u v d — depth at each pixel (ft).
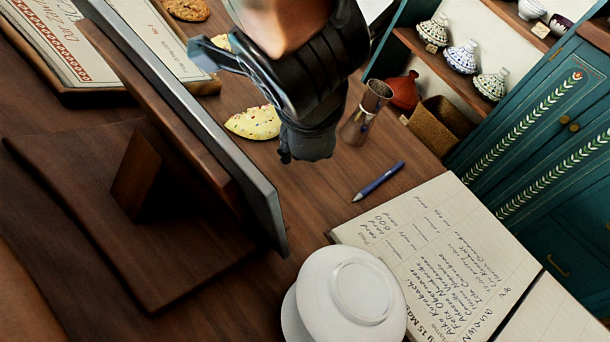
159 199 1.023
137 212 1.004
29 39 1.285
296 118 0.767
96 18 0.828
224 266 1.064
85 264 0.964
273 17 0.519
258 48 0.640
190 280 0.998
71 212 0.987
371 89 1.664
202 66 0.949
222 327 1.010
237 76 1.714
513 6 5.180
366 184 1.642
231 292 1.079
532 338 1.438
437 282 1.402
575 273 5.092
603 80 4.187
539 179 4.967
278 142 1.560
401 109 6.664
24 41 1.244
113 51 0.866
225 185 0.779
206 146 0.810
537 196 5.063
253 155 1.451
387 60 6.575
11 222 0.967
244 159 0.653
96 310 0.913
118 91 1.279
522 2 4.851
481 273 1.542
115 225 1.002
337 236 1.327
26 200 1.009
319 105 0.915
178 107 0.759
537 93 4.627
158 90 0.840
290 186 1.435
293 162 1.525
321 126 1.009
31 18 1.336
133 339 0.907
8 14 1.314
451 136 5.936
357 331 0.871
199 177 1.133
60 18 1.391
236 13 0.576
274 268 1.186
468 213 1.768
